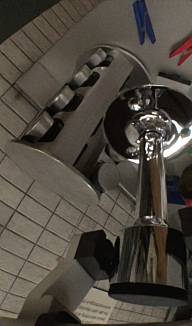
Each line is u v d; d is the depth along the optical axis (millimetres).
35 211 520
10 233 474
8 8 503
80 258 79
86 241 86
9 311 459
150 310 884
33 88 482
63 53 430
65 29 577
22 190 498
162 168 106
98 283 661
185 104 117
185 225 66
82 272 81
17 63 483
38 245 522
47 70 503
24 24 509
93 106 306
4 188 468
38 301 65
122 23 311
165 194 96
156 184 97
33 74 481
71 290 76
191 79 340
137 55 354
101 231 90
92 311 635
